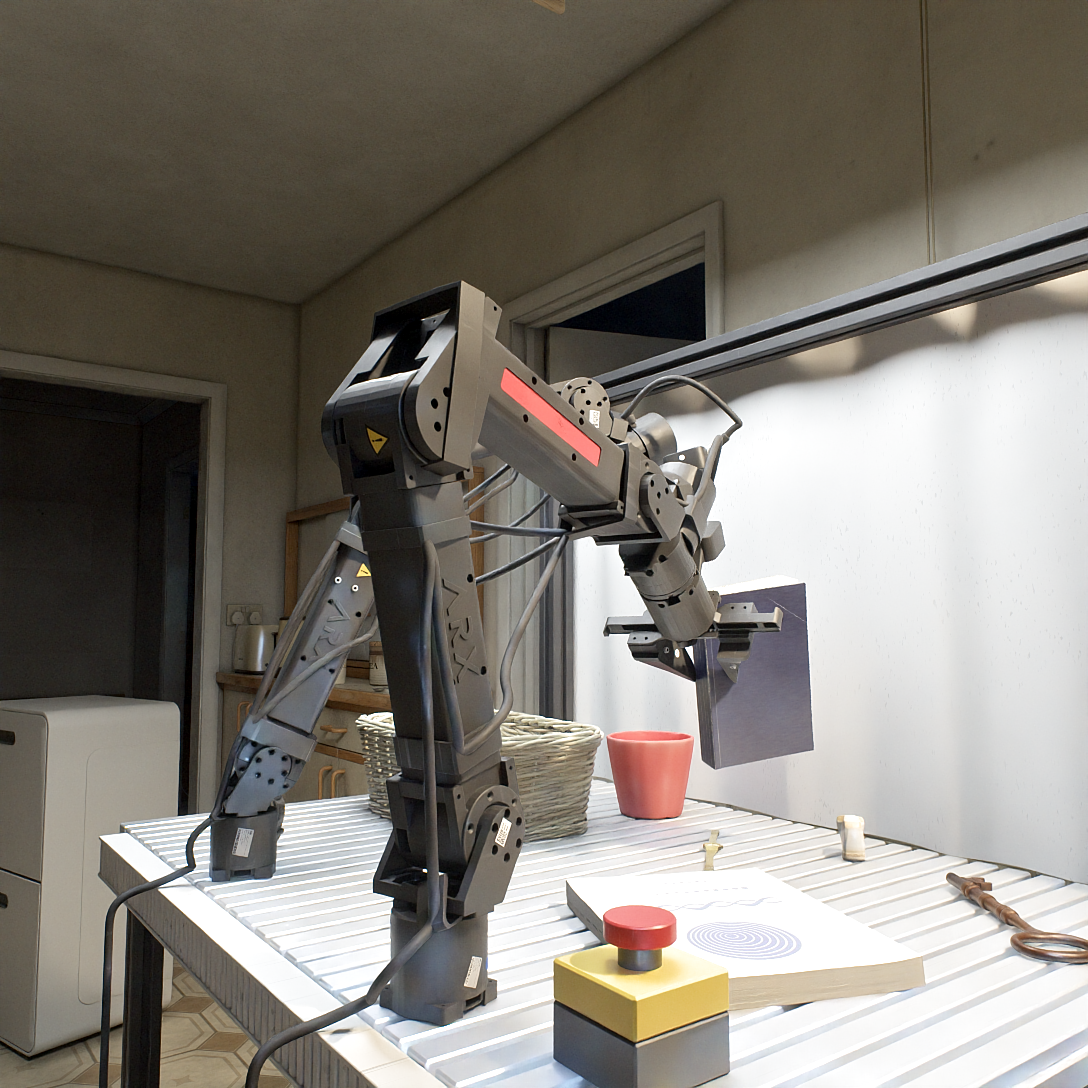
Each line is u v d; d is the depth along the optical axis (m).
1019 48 1.554
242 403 3.922
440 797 0.573
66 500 5.993
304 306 4.056
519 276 2.721
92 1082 2.248
